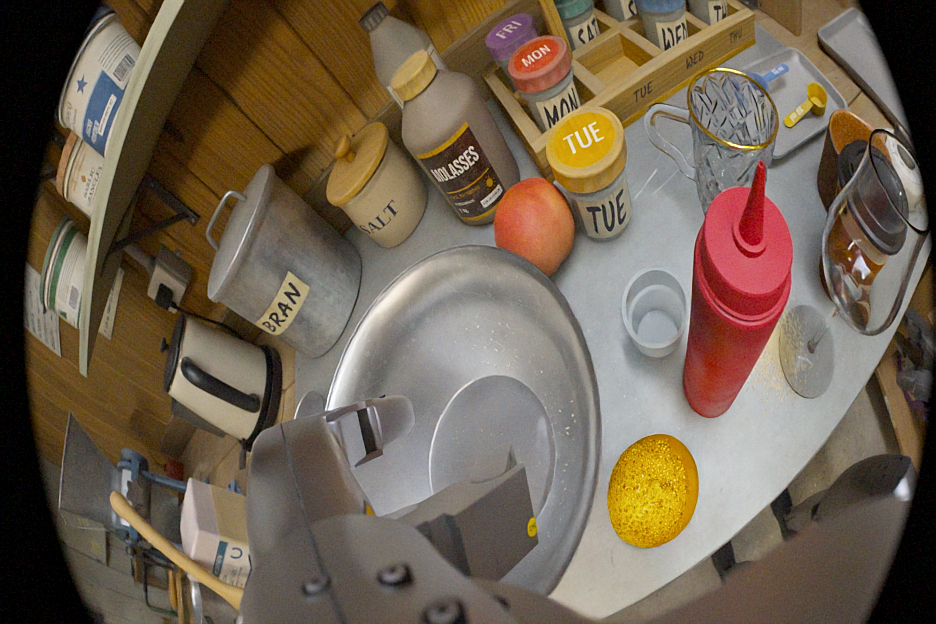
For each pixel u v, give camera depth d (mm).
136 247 406
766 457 194
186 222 461
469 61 468
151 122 238
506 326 310
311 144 492
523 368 319
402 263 484
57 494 836
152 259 441
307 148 494
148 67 141
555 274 353
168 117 328
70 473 258
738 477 203
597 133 269
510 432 319
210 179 440
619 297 309
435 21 429
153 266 443
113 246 271
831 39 207
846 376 161
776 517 656
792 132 241
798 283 212
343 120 488
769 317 106
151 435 783
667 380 263
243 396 445
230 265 344
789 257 94
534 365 303
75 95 93
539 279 239
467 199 386
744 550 695
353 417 160
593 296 324
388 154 424
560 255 316
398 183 442
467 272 295
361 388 327
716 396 186
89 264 197
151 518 478
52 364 366
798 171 232
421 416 355
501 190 391
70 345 400
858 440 529
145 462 522
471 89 321
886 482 164
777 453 189
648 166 336
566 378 258
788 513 616
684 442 239
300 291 428
